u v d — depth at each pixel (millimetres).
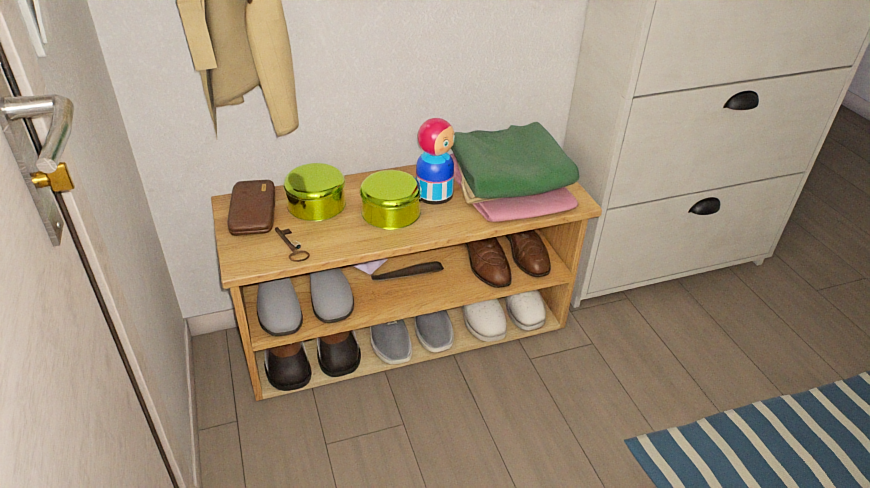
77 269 827
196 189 1562
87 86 1098
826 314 1946
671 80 1508
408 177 1515
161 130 1448
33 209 700
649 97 1518
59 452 640
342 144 1613
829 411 1667
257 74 1281
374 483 1491
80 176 929
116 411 886
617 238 1785
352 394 1683
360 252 1420
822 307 1969
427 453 1554
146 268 1341
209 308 1793
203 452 1543
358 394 1683
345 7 1411
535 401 1678
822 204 2389
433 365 1763
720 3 1421
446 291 1648
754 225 1943
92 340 834
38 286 670
